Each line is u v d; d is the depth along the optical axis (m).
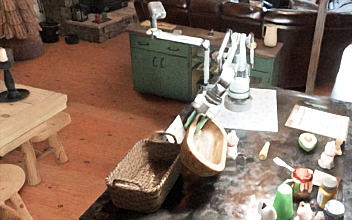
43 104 1.923
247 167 1.382
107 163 2.601
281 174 1.367
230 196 1.228
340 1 4.689
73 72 3.893
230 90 1.747
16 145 1.776
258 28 3.540
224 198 1.216
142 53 3.325
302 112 1.831
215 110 1.193
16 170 1.850
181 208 1.154
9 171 1.838
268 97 1.933
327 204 1.108
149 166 1.311
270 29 3.168
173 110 3.395
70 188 2.337
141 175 1.263
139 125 3.098
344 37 3.865
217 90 1.197
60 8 4.667
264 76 3.152
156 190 1.070
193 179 1.285
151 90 3.485
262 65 3.110
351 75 4.743
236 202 1.206
